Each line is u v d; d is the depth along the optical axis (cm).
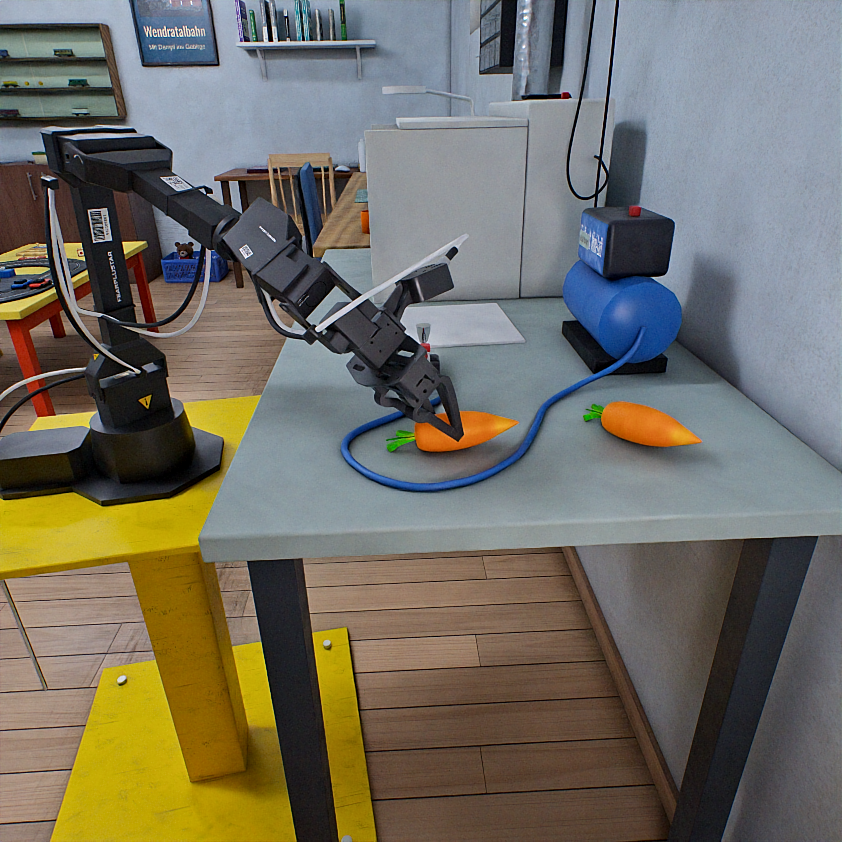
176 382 289.4
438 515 57.0
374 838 105.7
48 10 414.9
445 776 116.5
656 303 79.3
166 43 424.8
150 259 463.6
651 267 82.0
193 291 69.8
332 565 170.8
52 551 73.8
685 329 97.6
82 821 109.4
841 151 62.7
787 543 61.9
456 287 119.0
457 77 401.1
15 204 427.2
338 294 126.1
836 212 63.7
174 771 117.1
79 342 342.9
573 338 95.0
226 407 108.7
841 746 66.1
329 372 88.7
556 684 134.4
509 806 111.3
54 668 141.2
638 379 84.2
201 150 455.9
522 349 95.5
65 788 116.1
